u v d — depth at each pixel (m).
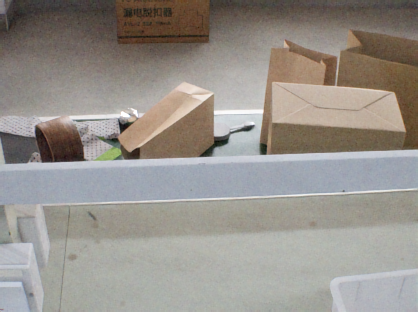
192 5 3.629
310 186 0.679
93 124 1.759
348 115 1.184
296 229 0.958
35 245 0.770
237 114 1.816
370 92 1.251
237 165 0.655
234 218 0.976
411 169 0.677
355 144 1.175
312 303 0.844
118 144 1.696
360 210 0.993
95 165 0.646
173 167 0.650
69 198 0.663
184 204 0.999
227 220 0.972
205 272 0.888
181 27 3.708
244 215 0.981
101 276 0.877
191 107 1.566
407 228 0.960
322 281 0.876
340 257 0.912
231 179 0.665
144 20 3.669
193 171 0.655
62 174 0.644
